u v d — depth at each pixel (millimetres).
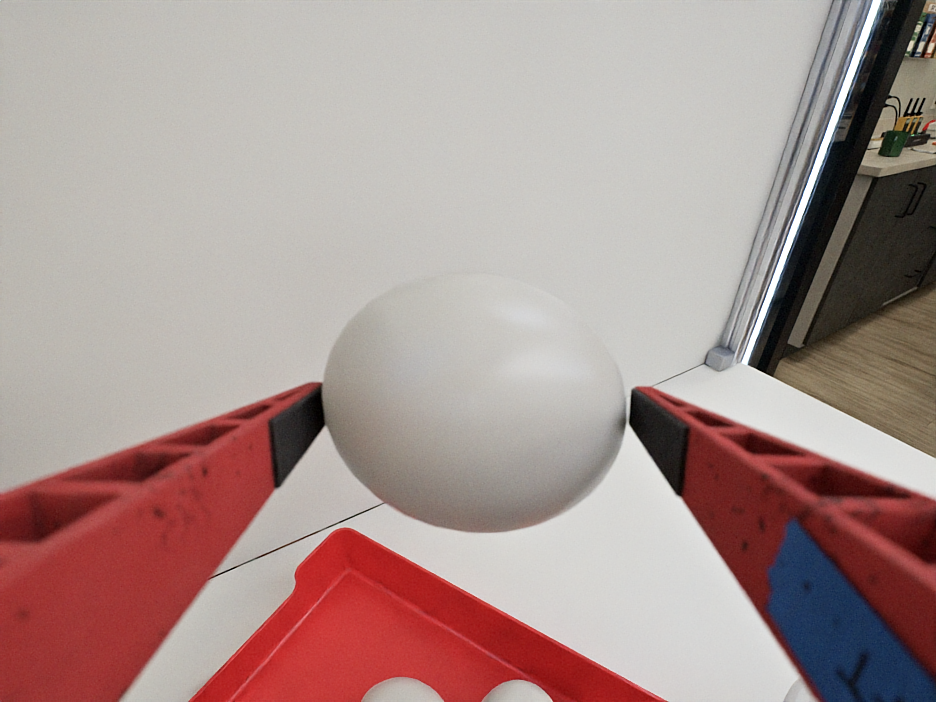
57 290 290
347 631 407
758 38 509
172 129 284
